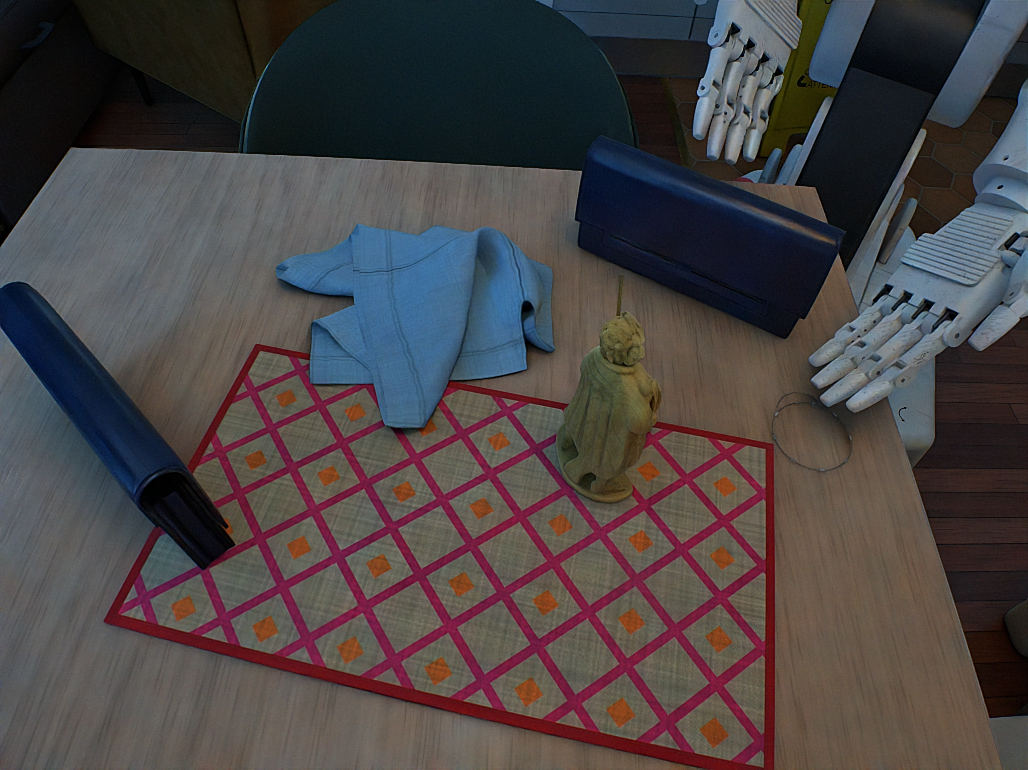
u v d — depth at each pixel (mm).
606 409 373
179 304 542
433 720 371
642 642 397
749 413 501
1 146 1508
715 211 488
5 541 420
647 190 507
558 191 643
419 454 466
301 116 892
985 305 436
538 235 606
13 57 1522
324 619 397
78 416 355
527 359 523
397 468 459
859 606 417
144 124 1943
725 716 374
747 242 491
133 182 630
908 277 483
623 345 341
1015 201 438
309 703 373
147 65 1674
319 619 397
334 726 367
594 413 388
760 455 475
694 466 468
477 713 371
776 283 502
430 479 455
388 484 451
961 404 1456
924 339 450
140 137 1905
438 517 439
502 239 538
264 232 595
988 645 1148
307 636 391
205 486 445
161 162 649
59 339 385
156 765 351
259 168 648
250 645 387
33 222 594
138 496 329
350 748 361
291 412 481
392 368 496
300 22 1396
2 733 355
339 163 656
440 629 397
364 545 425
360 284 541
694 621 405
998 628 1166
